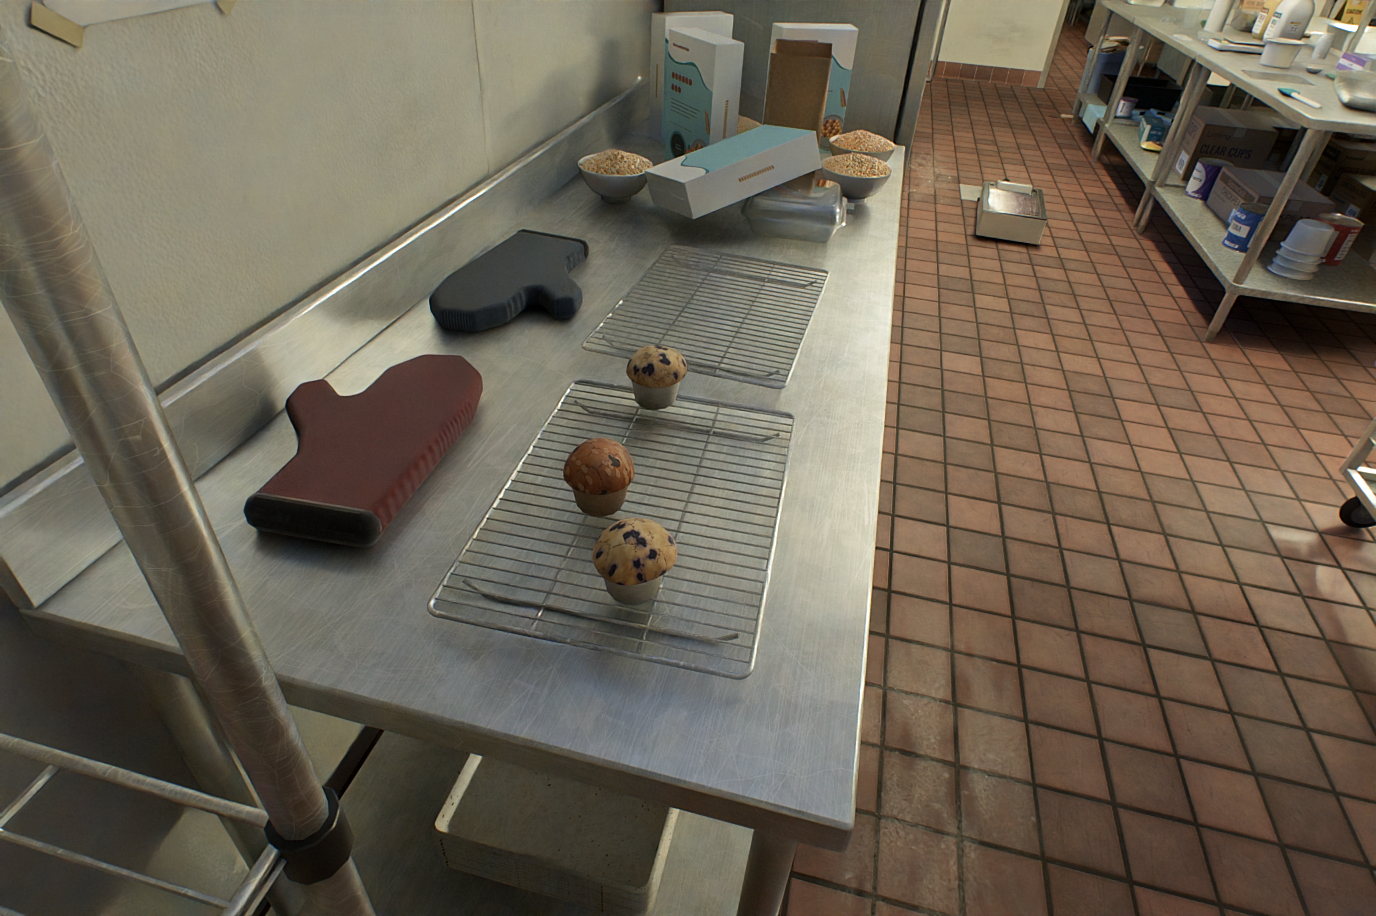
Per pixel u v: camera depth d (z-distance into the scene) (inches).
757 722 24.78
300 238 38.83
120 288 29.74
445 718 24.30
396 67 43.81
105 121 27.94
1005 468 96.64
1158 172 165.71
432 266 47.81
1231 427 107.40
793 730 24.62
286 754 13.59
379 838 46.64
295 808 14.37
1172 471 98.11
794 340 45.80
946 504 90.38
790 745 24.19
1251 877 57.13
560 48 64.85
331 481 30.87
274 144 36.00
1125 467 98.25
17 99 7.41
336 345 40.09
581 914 43.86
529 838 43.69
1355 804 62.35
